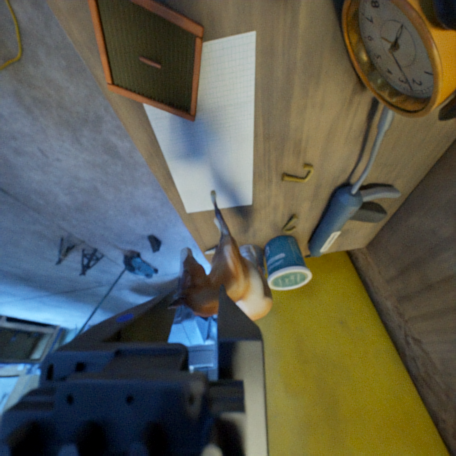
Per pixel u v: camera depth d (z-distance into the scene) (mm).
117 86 180
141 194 1466
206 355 3587
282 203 353
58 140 1099
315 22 166
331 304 556
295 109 222
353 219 343
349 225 421
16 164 1212
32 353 4911
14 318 4435
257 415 58
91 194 1444
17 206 1514
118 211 1612
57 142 1108
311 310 562
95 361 57
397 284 408
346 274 594
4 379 4391
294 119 231
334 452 391
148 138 243
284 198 343
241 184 311
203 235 429
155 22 155
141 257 2293
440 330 323
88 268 2011
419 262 345
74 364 57
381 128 211
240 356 61
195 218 378
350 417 414
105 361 57
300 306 577
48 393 50
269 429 439
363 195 307
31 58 809
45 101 939
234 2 154
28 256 2160
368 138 255
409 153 277
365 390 431
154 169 281
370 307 524
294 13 161
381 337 479
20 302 3509
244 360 60
